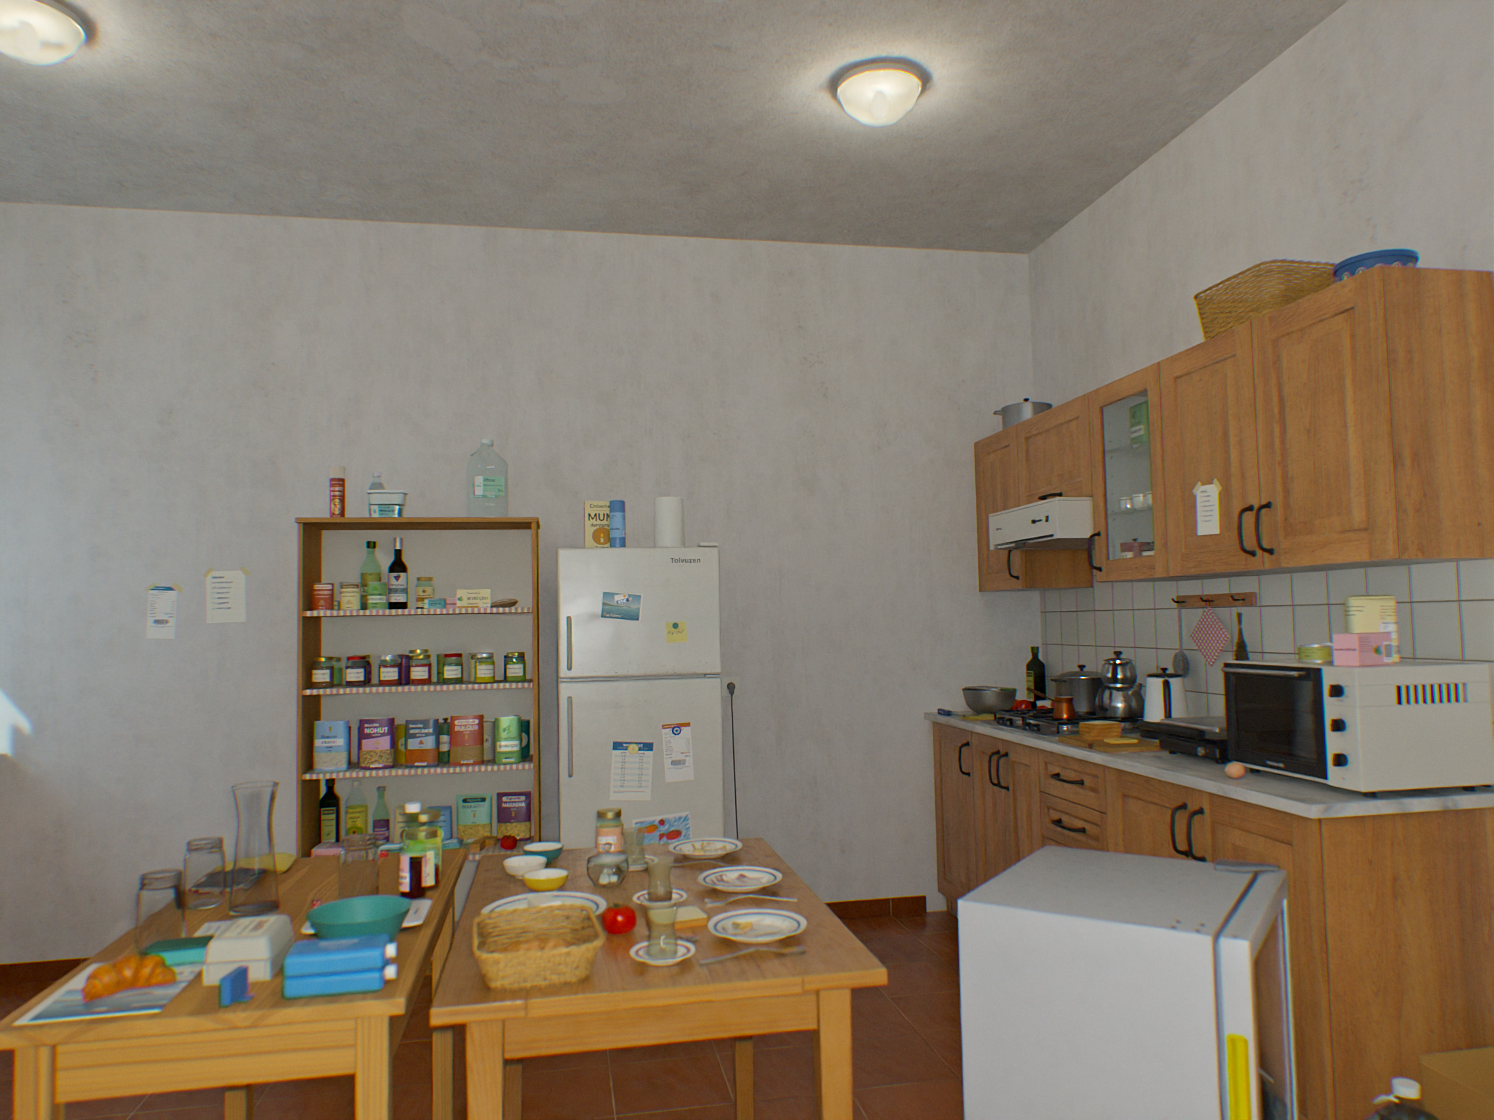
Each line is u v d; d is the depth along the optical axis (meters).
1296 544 2.698
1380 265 2.555
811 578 4.644
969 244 4.801
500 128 3.588
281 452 4.253
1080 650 4.471
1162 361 3.287
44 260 4.130
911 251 4.835
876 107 3.283
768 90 3.369
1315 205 3.074
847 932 1.948
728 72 3.253
